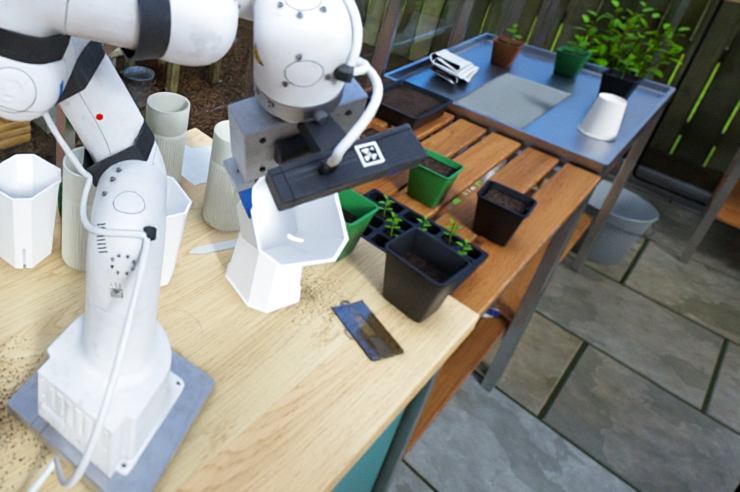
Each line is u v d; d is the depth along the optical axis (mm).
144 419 542
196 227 915
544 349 1749
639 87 1846
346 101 476
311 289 800
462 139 1442
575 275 2070
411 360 697
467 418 1519
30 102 438
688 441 1477
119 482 532
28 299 754
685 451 1450
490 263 1008
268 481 554
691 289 2029
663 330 1844
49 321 722
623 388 1630
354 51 401
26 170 848
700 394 1618
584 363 1707
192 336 713
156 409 568
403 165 409
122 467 541
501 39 1989
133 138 594
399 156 411
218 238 893
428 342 724
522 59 2038
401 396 650
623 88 1668
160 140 951
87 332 558
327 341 717
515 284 1686
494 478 1374
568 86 1819
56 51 439
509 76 1863
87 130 598
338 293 796
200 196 995
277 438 595
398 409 644
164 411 597
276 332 726
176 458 570
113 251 488
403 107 1512
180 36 399
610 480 1379
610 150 1430
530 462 1415
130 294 507
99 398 537
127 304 513
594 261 2139
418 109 1506
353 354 700
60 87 452
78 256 799
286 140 487
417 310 742
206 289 790
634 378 1664
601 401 1587
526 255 1034
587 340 1792
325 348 707
